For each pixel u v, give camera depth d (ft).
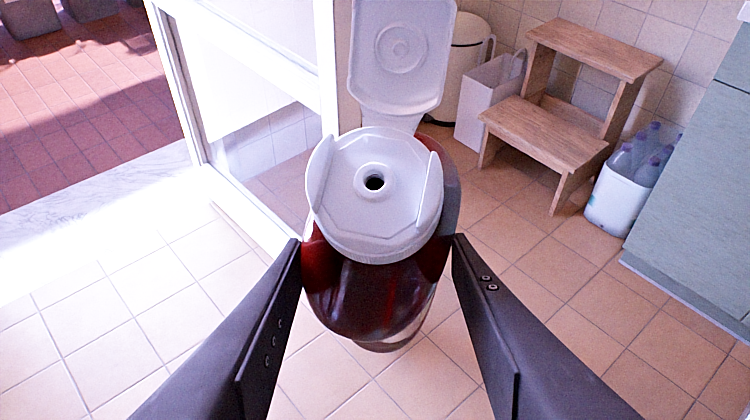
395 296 0.561
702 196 4.237
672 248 4.674
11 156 6.555
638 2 5.325
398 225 0.475
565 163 5.351
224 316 4.909
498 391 0.394
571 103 6.493
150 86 7.790
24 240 5.528
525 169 6.544
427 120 7.028
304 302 5.039
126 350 4.637
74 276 5.217
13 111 7.262
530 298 5.119
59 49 8.556
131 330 4.784
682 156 4.208
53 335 4.733
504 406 0.376
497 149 6.505
